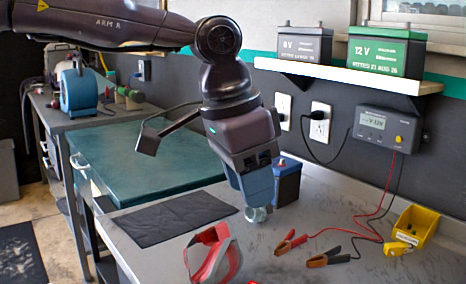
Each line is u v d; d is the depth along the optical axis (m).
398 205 0.783
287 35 0.873
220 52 0.330
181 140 1.308
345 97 0.885
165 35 0.324
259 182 0.378
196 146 1.245
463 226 0.649
